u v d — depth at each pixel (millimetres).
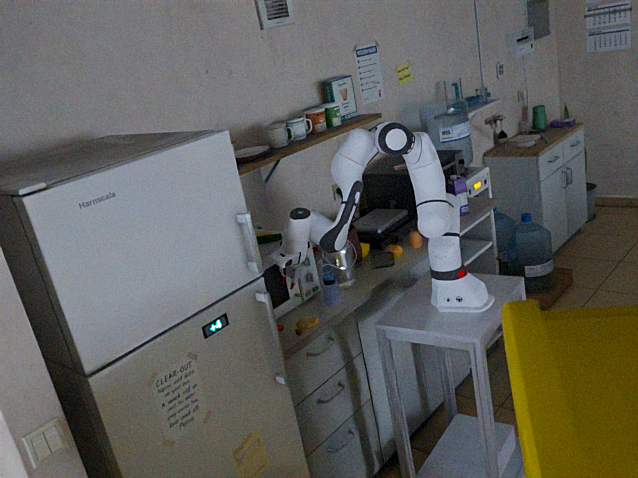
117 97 2273
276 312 2349
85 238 1487
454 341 2058
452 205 2145
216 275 1790
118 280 1560
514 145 4373
